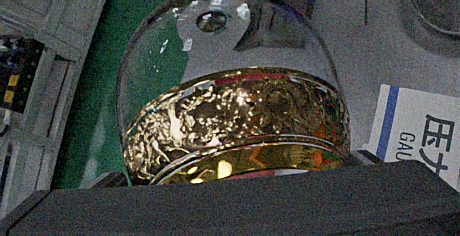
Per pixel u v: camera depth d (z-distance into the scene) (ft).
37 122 6.541
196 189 0.265
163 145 0.387
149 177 0.402
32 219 0.233
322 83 0.413
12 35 6.633
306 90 0.395
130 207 0.245
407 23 1.806
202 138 0.369
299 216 0.210
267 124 0.368
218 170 0.363
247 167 0.360
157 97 0.400
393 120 1.488
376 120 1.522
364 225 0.199
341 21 1.981
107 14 7.049
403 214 0.198
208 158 0.366
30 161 6.385
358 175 0.254
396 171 0.251
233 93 0.375
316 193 0.237
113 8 7.013
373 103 1.801
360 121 1.811
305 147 0.375
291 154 0.368
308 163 0.374
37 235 0.214
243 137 0.365
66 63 6.540
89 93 6.702
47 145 6.064
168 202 0.248
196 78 0.387
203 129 0.371
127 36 6.613
